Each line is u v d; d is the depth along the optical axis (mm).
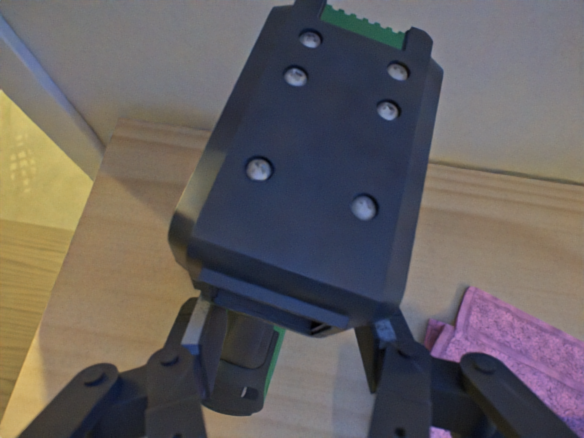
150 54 318
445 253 335
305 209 99
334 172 105
